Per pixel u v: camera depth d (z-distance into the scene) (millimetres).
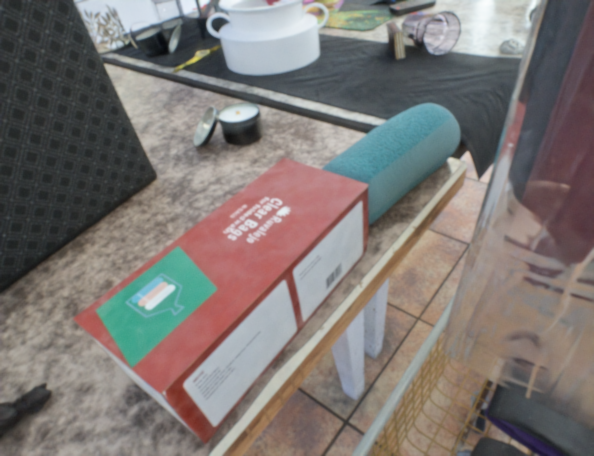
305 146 632
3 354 391
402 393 550
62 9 422
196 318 282
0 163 414
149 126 739
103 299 303
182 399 262
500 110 674
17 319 423
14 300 444
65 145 467
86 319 290
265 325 317
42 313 426
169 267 322
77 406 344
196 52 1023
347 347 947
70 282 456
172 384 249
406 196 515
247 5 914
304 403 1211
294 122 696
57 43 427
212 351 271
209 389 284
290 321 350
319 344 383
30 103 422
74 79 454
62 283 456
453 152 543
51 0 411
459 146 602
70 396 351
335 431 1142
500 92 697
